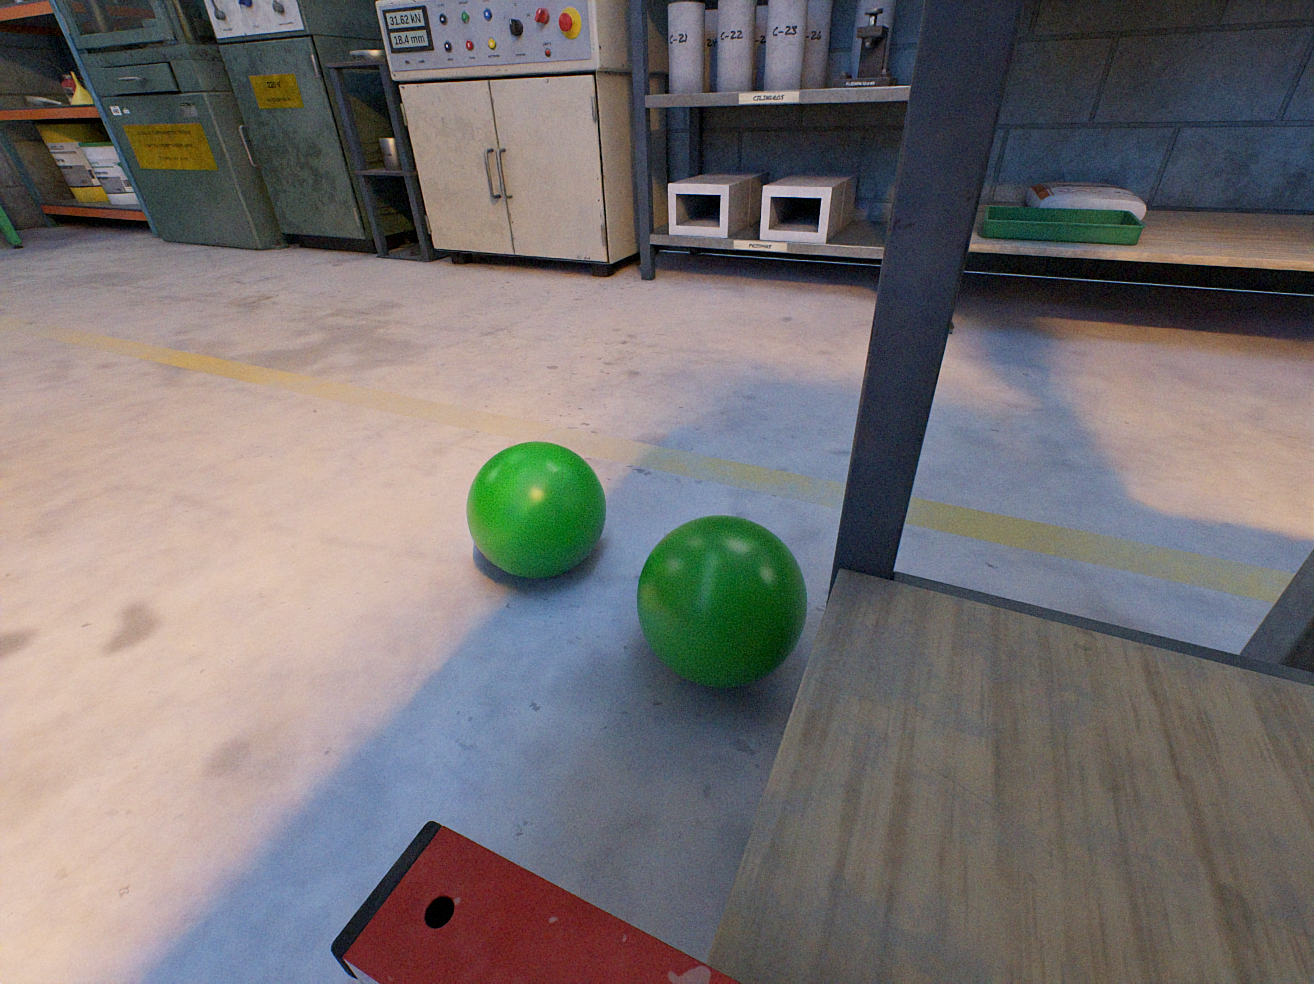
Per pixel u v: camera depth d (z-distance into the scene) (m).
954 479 0.893
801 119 1.930
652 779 0.508
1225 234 1.360
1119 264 1.773
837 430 1.035
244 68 2.179
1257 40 1.450
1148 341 1.364
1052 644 0.361
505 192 1.952
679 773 0.512
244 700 0.587
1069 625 0.374
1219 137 1.558
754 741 0.535
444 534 0.809
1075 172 1.711
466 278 2.036
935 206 0.295
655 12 1.833
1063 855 0.261
